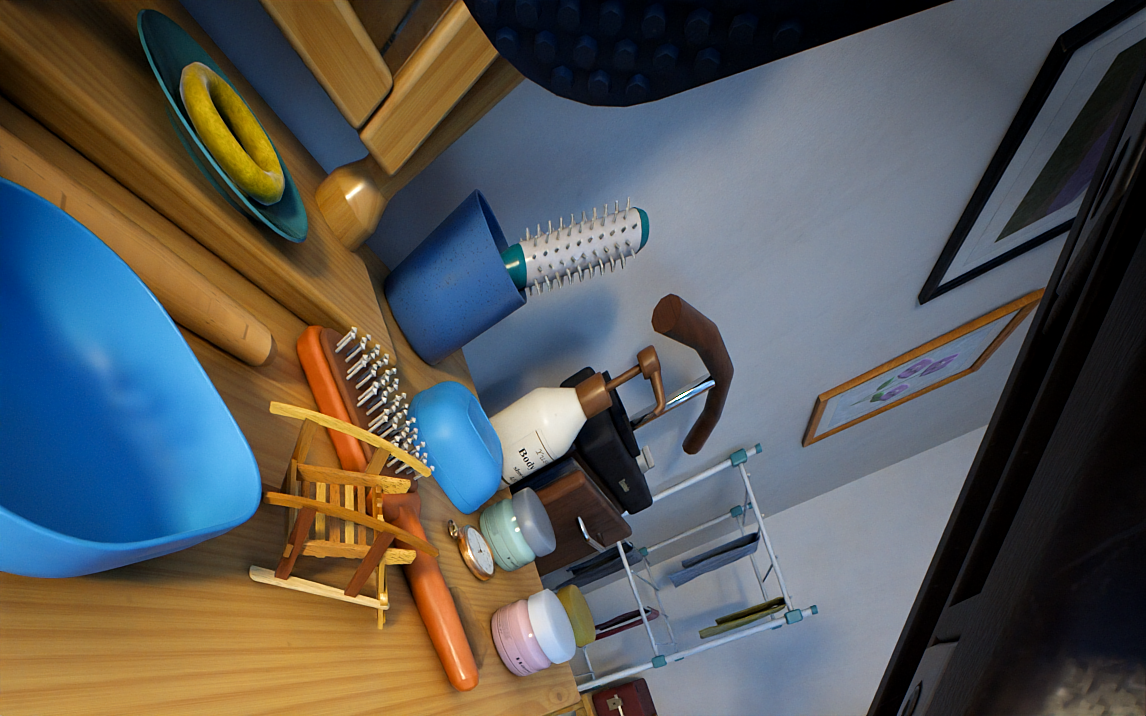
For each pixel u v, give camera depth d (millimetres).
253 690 208
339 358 307
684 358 826
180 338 171
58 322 167
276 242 284
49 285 160
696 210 558
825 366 1009
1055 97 555
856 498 2047
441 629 331
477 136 419
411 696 304
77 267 158
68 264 157
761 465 1480
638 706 2111
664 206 540
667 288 659
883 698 53
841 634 2130
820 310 817
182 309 220
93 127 204
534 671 446
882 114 517
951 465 1912
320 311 317
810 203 599
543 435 498
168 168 226
